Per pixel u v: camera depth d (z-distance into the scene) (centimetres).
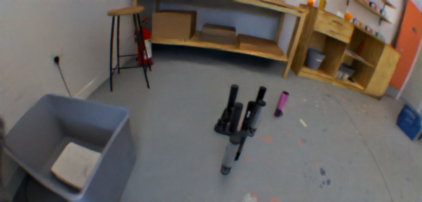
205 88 146.5
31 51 56.3
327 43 202.0
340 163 92.4
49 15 61.3
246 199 73.3
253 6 200.4
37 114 61.4
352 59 214.5
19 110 53.8
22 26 44.0
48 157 68.9
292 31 213.1
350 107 155.4
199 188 76.1
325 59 208.5
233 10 207.5
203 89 144.9
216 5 205.5
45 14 57.8
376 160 93.8
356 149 103.5
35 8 48.4
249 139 104.9
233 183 79.9
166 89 139.2
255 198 73.8
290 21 204.7
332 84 197.1
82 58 105.7
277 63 221.0
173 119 111.9
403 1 118.0
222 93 143.1
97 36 117.2
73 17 83.0
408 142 114.1
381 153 100.0
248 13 207.5
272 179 82.9
